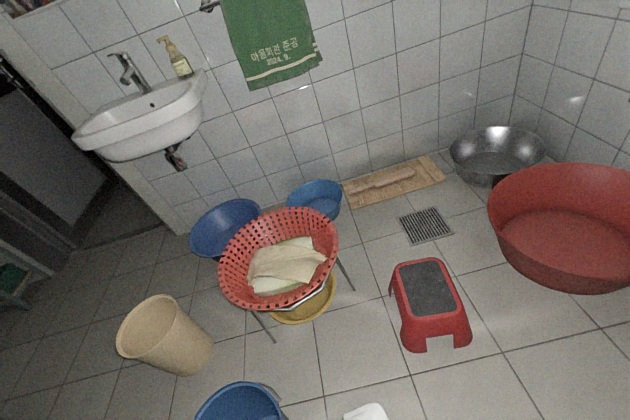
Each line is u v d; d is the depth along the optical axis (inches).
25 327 65.60
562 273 34.43
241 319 50.67
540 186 46.83
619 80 39.32
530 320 37.89
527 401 32.44
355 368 39.90
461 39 51.14
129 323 42.85
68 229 81.07
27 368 56.92
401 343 40.45
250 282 44.58
